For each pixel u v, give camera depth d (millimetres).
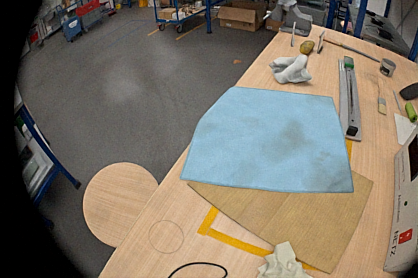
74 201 1040
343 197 334
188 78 2109
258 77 601
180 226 299
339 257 250
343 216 306
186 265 247
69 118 1644
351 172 372
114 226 490
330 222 301
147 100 1857
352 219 299
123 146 1461
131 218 523
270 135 440
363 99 547
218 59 2388
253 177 366
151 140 1523
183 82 2059
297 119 481
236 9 2864
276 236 289
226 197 340
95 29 3676
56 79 2216
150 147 1475
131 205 557
